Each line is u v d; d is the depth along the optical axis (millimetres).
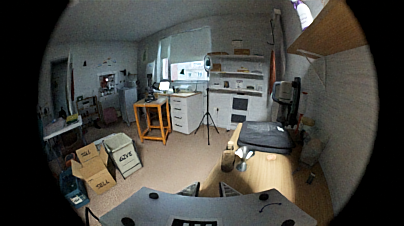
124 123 2377
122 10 1040
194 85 2529
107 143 938
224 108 2352
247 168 298
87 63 1555
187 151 1627
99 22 967
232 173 290
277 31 1094
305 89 520
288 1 431
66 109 1670
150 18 1754
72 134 825
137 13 1368
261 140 369
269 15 1485
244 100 2104
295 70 712
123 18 1330
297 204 114
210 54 1893
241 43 1910
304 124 348
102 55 1990
